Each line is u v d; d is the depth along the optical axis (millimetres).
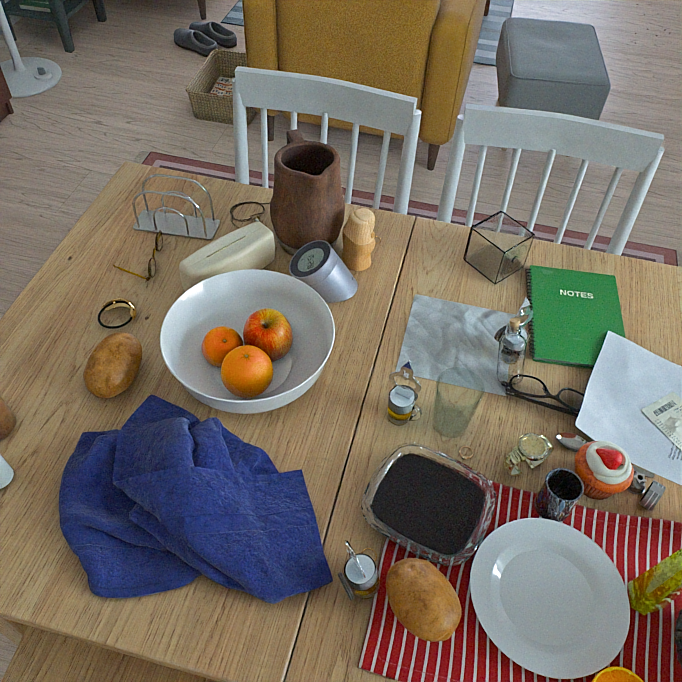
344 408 977
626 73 3139
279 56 2356
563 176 2605
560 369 1038
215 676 744
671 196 2549
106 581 790
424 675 748
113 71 2984
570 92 2426
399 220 1252
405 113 1303
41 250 2236
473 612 795
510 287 1149
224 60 2909
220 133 2707
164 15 3344
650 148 1249
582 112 2481
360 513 873
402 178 1396
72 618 776
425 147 2697
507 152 2695
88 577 789
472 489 872
